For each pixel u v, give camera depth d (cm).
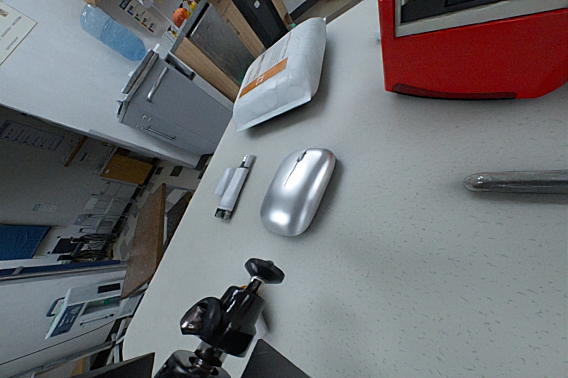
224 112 153.7
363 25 18.6
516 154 7.8
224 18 159.8
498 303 6.6
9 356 136.7
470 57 7.7
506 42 6.6
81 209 380.6
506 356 6.1
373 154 12.1
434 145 10.0
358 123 14.0
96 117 145.6
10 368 138.3
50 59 122.9
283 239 14.2
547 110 7.8
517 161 7.7
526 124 8.0
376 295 9.0
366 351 8.4
